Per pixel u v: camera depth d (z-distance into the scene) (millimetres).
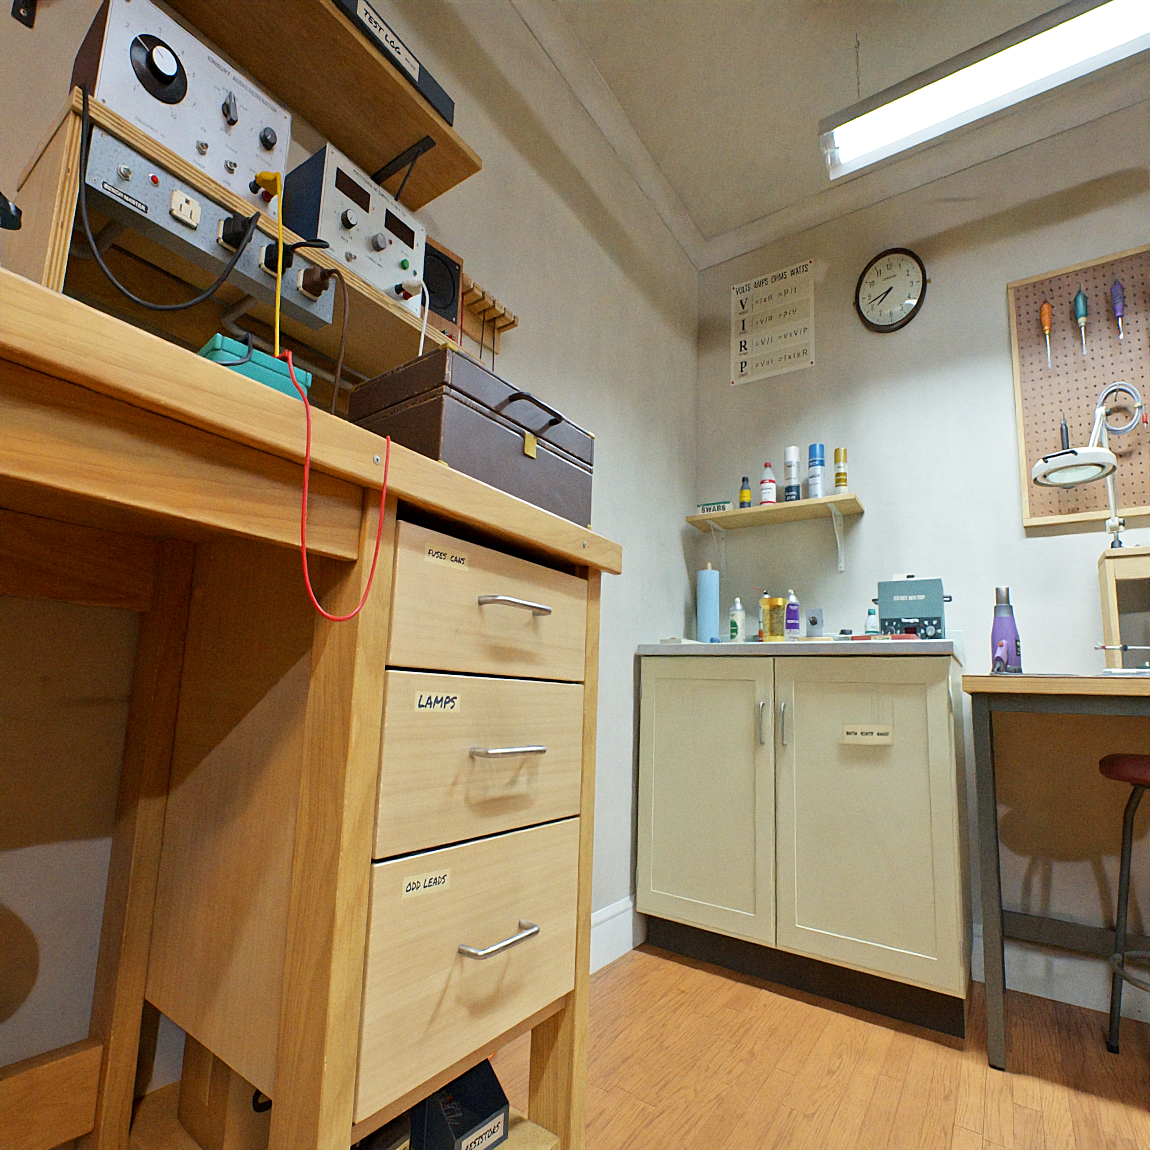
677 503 2722
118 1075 854
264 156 931
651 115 2345
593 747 987
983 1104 1391
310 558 778
